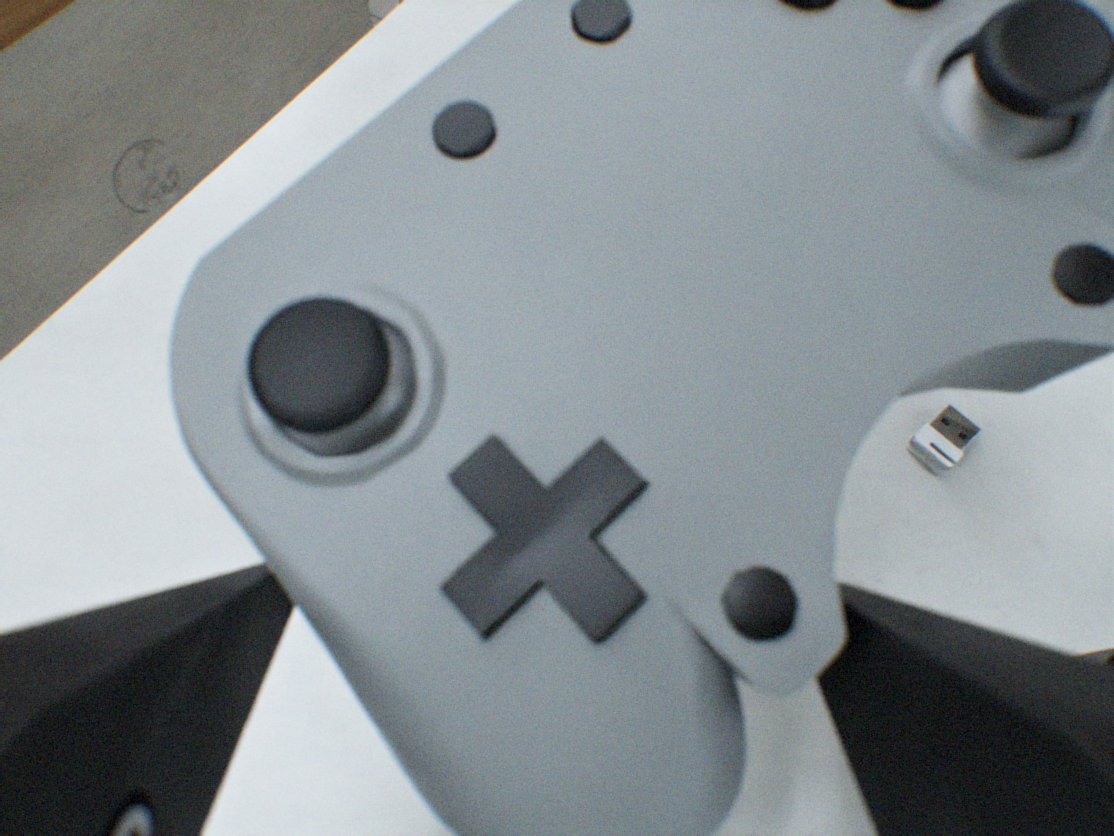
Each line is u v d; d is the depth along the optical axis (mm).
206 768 75
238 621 82
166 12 345
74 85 324
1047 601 204
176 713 68
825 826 177
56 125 325
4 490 207
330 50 452
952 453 216
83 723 53
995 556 209
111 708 57
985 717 60
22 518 204
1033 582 206
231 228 251
